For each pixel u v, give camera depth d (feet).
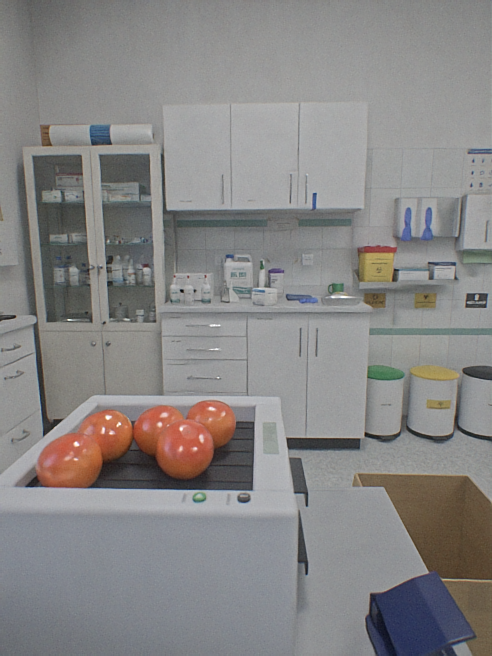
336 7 8.668
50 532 1.524
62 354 8.726
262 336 8.004
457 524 4.799
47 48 8.992
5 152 7.986
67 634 1.601
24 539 1.533
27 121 8.745
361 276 9.220
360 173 8.202
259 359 8.086
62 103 9.180
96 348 8.678
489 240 8.965
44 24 8.910
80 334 8.637
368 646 1.749
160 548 1.520
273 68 8.915
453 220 9.304
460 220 9.129
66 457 1.689
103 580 1.553
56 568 1.550
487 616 3.239
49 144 8.378
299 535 2.145
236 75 8.964
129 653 1.607
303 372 8.102
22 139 8.563
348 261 9.549
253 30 8.798
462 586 3.203
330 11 8.685
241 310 7.849
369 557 2.260
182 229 9.548
